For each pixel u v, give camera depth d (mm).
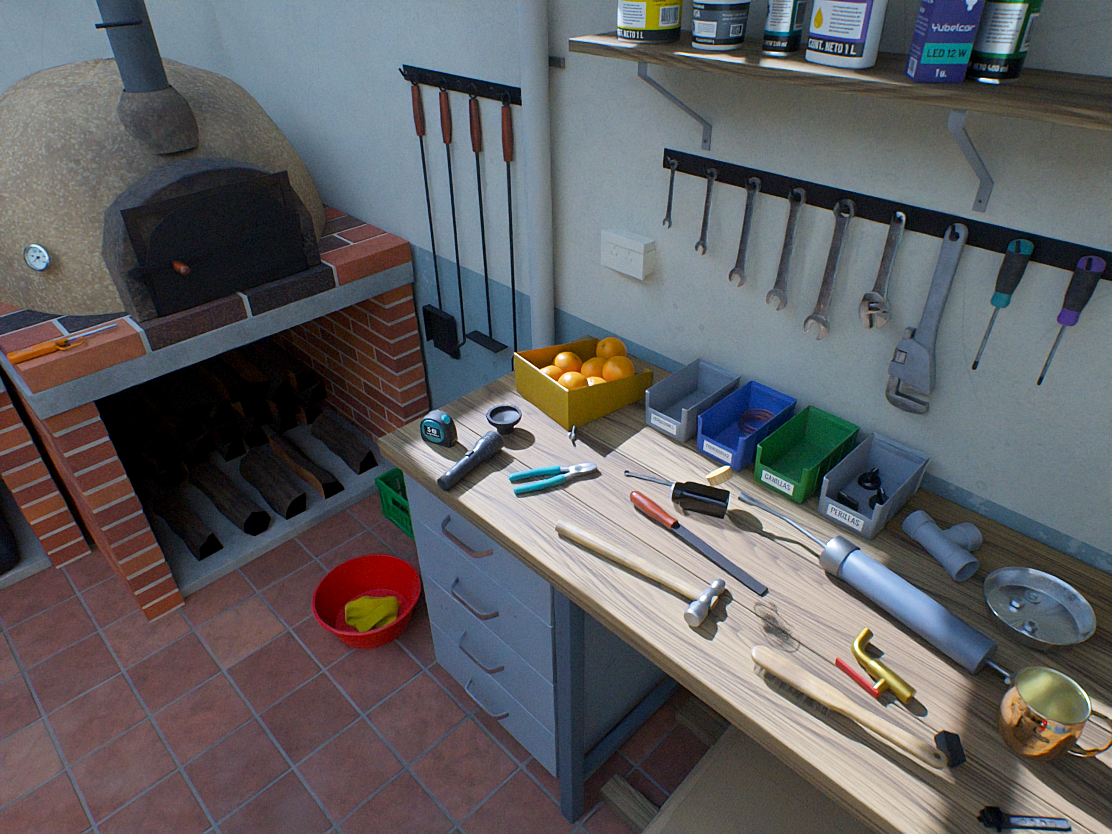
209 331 2009
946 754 936
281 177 2016
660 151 1534
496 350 2192
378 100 2188
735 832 1662
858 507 1347
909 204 1219
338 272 2215
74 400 1834
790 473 1430
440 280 2356
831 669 1070
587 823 1756
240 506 2508
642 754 1896
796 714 1012
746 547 1274
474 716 1992
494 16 1712
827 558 1195
